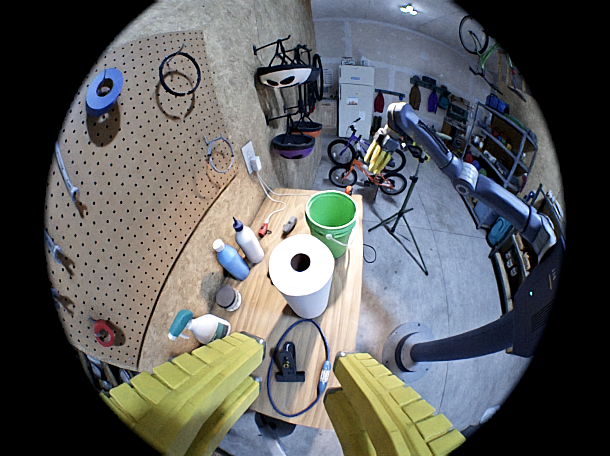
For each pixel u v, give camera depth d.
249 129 0.629
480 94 1.424
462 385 0.439
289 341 0.426
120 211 0.172
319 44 2.296
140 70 0.094
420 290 1.214
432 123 2.942
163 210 0.292
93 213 0.103
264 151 0.806
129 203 0.194
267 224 0.723
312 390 0.322
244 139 0.612
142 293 0.224
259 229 0.700
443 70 1.672
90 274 0.087
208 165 0.425
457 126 2.374
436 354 0.518
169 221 0.314
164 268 0.300
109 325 0.096
